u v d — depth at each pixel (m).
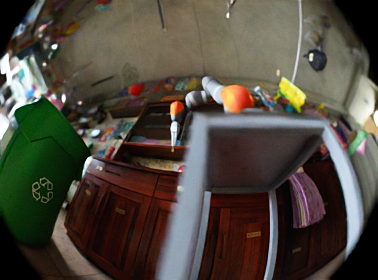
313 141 0.181
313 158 0.607
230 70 1.904
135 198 0.591
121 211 0.533
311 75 1.248
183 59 1.923
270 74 1.696
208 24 1.325
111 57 1.951
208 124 0.215
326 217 0.236
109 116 2.432
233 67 1.843
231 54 1.663
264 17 0.909
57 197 0.303
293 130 0.168
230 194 0.543
